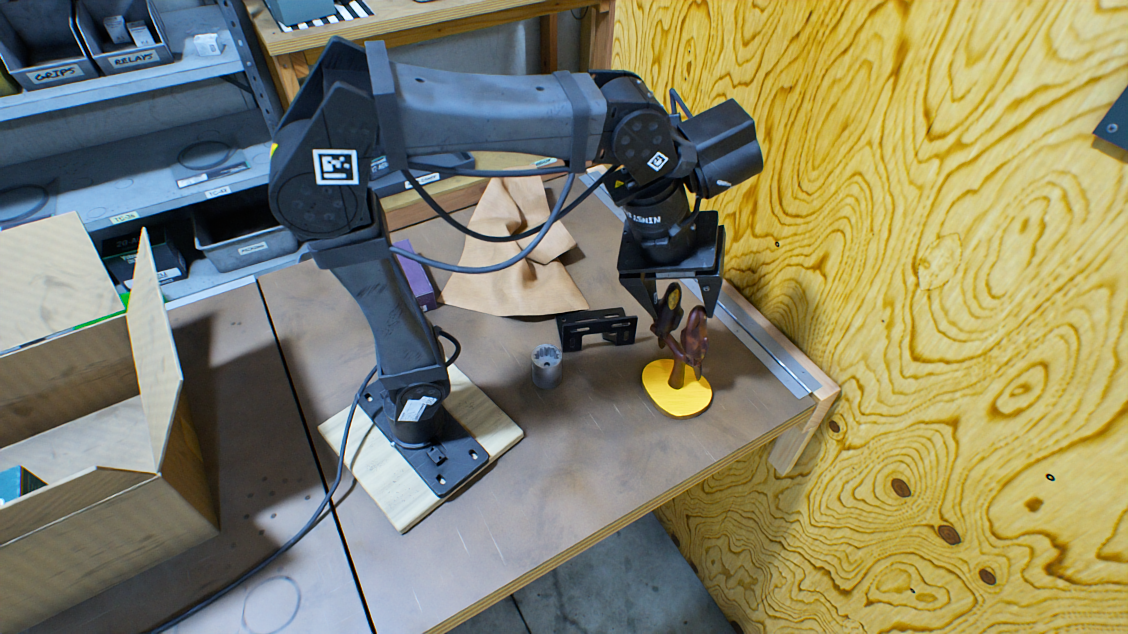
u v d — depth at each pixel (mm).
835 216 719
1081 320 525
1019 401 603
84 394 731
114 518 560
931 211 610
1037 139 503
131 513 568
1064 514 605
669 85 901
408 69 432
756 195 825
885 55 591
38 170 1890
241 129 2075
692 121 536
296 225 439
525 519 678
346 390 792
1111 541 574
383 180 2234
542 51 2610
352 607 611
